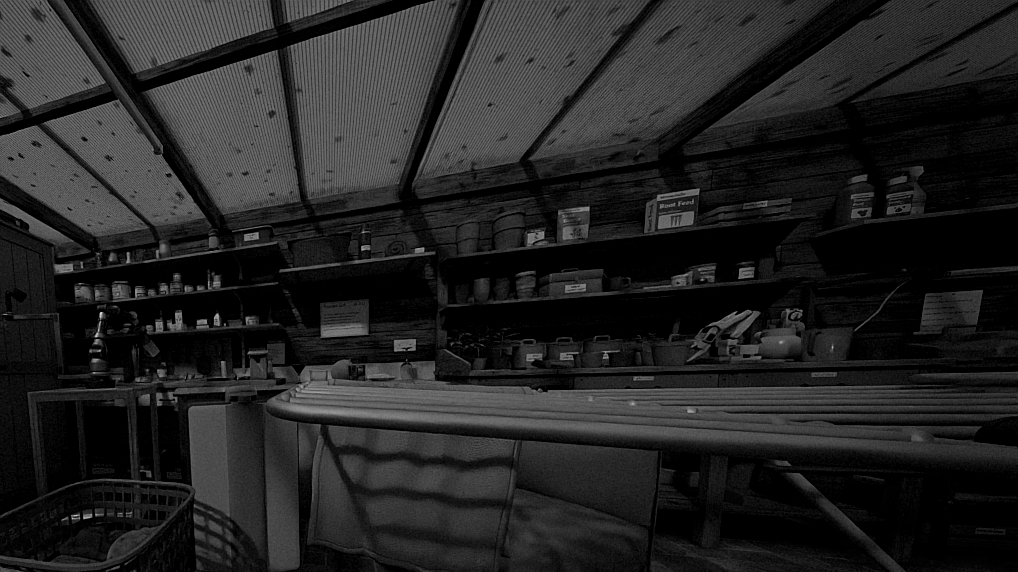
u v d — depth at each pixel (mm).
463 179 2122
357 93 1554
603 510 1000
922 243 1642
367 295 2377
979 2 1221
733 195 1810
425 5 1202
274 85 1507
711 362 1554
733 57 1412
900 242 1662
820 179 1716
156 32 1278
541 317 2106
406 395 400
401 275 2304
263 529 993
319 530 642
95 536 792
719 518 1499
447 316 2121
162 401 2392
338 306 2433
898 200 1558
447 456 559
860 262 1706
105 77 1297
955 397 408
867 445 163
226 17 1230
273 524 1010
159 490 899
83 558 709
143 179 2154
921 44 1370
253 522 980
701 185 1841
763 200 1780
